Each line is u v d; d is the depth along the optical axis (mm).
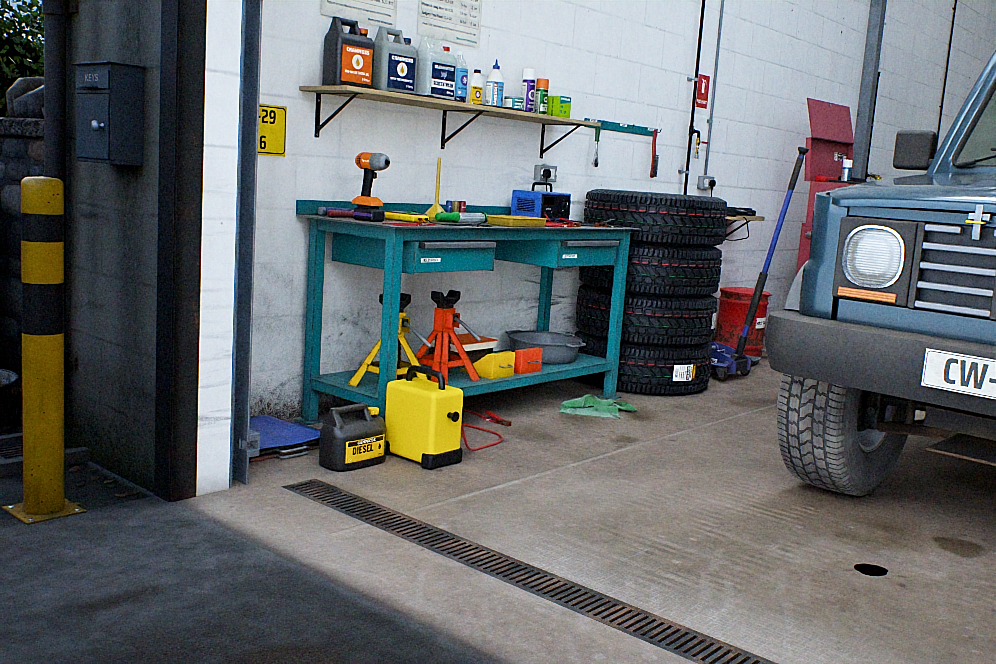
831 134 7207
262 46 3810
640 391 5162
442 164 4654
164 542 2779
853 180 7244
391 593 2552
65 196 3380
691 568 2861
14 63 7903
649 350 5119
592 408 4739
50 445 2884
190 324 3053
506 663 2228
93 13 3198
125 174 3137
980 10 10343
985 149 11248
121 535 2807
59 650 2143
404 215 4043
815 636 2473
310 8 3950
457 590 2599
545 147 5216
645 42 5764
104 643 2187
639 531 3137
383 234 3767
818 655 2371
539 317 5300
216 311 3122
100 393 3358
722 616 2553
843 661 2349
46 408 2859
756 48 6788
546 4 5041
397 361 4079
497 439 4110
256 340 4005
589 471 3748
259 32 3084
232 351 3197
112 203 3206
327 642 2265
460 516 3160
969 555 3124
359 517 3088
